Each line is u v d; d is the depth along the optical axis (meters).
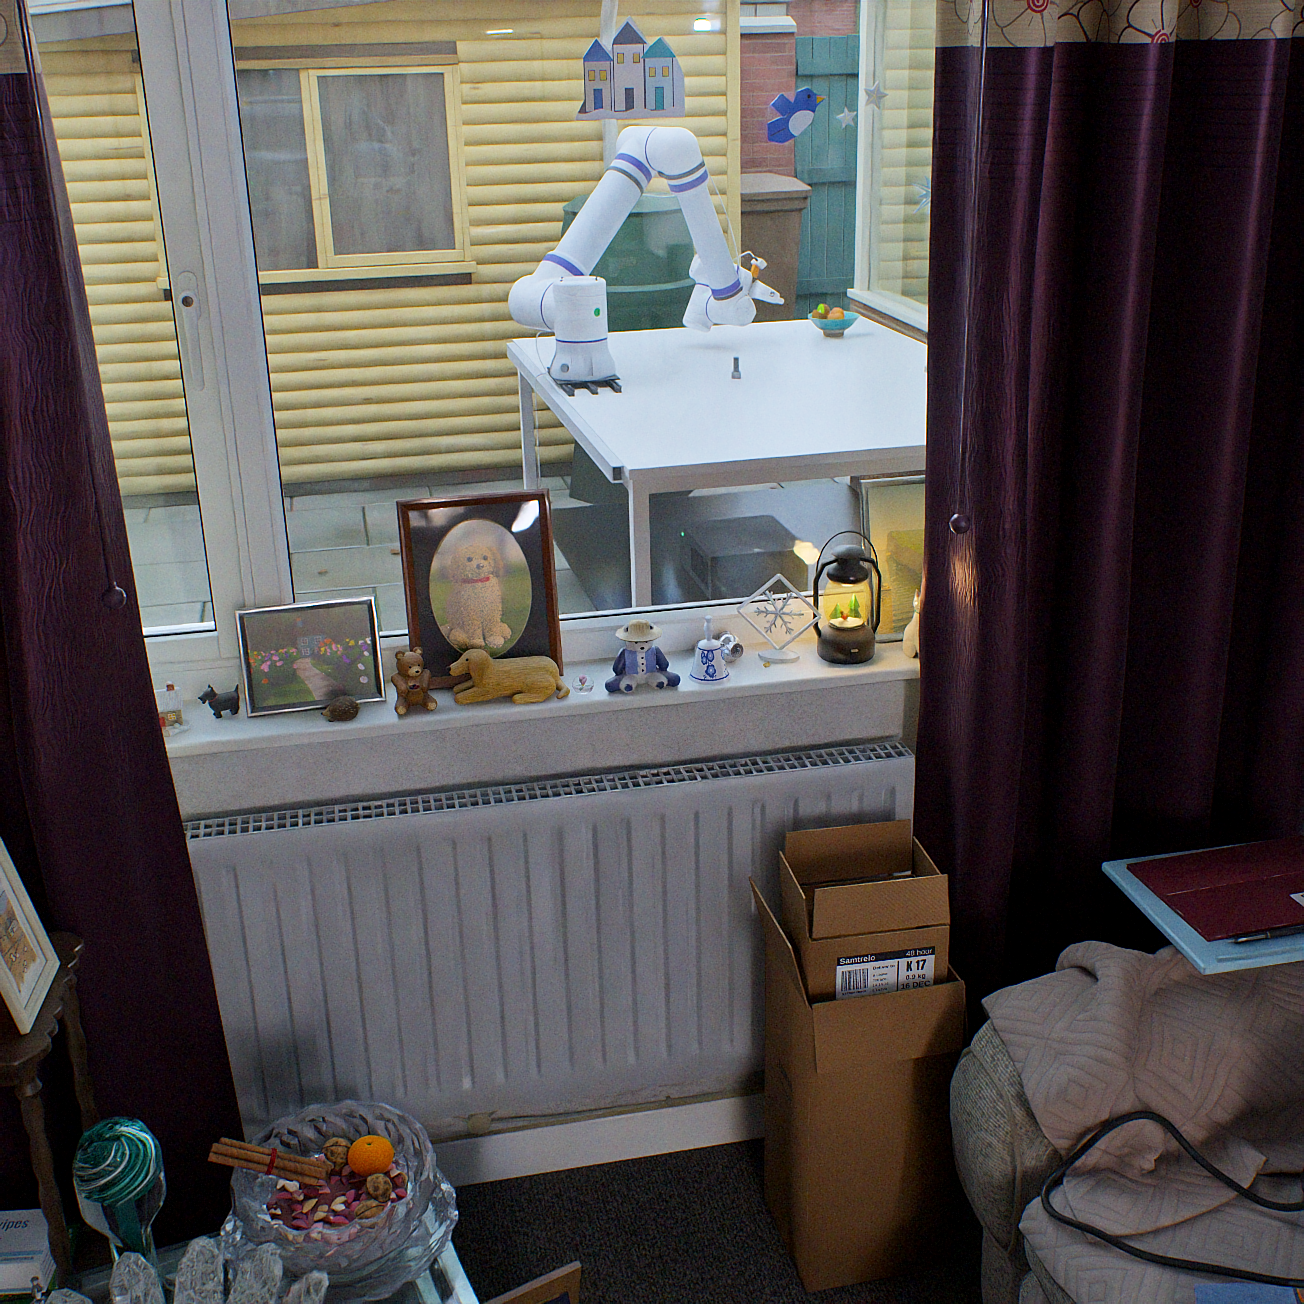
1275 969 2.194
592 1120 2.701
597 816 2.387
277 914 2.342
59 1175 2.436
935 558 2.390
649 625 2.429
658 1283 2.471
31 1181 2.344
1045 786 2.558
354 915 2.359
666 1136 2.744
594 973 2.496
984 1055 2.153
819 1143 2.348
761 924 2.527
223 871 2.295
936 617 2.408
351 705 2.346
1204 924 2.159
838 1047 2.280
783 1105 2.463
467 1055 2.500
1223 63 2.154
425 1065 2.480
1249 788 2.587
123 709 2.144
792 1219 2.482
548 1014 2.493
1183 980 2.170
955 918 2.514
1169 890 2.243
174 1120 2.339
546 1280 2.103
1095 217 2.210
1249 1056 2.059
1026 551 2.291
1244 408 2.295
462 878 2.376
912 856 2.577
